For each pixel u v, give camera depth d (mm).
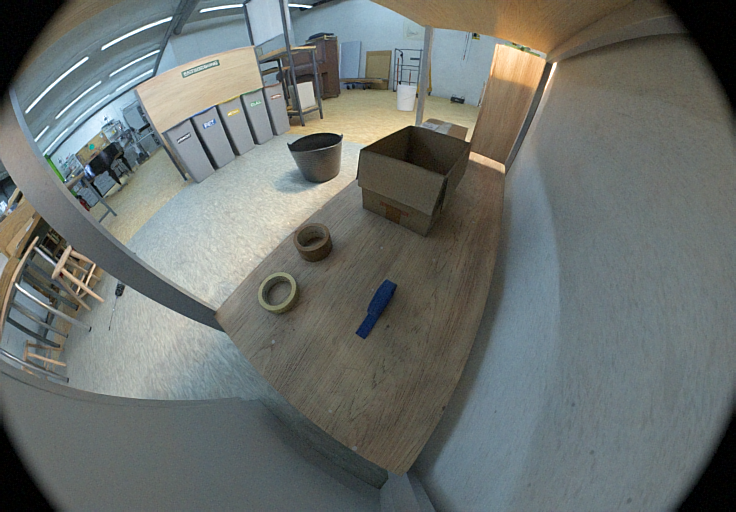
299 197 987
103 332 465
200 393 428
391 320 383
